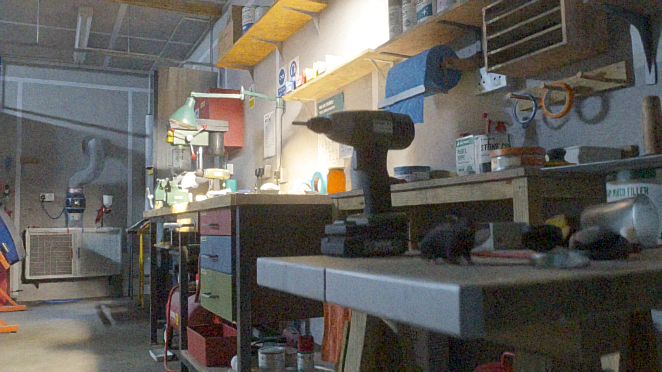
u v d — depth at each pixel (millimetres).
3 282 5272
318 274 609
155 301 3687
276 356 2142
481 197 1304
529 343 515
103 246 6199
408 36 1950
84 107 6349
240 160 4261
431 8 1897
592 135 1468
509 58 1630
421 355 1872
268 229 2019
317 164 3014
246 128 4140
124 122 6543
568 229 898
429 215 2110
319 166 2981
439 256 616
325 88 2798
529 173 1172
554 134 1583
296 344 2738
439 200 1447
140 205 6563
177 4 4643
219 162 4803
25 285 5945
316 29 3053
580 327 466
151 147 6588
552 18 1434
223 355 2467
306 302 2067
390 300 479
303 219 2085
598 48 1404
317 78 2633
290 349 2763
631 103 1366
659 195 987
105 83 6474
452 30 1894
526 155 1205
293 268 673
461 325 396
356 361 777
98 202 6350
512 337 534
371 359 775
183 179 3182
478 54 1867
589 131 1477
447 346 1889
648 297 496
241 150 4242
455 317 401
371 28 2517
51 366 3077
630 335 1099
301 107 3222
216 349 2453
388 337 829
